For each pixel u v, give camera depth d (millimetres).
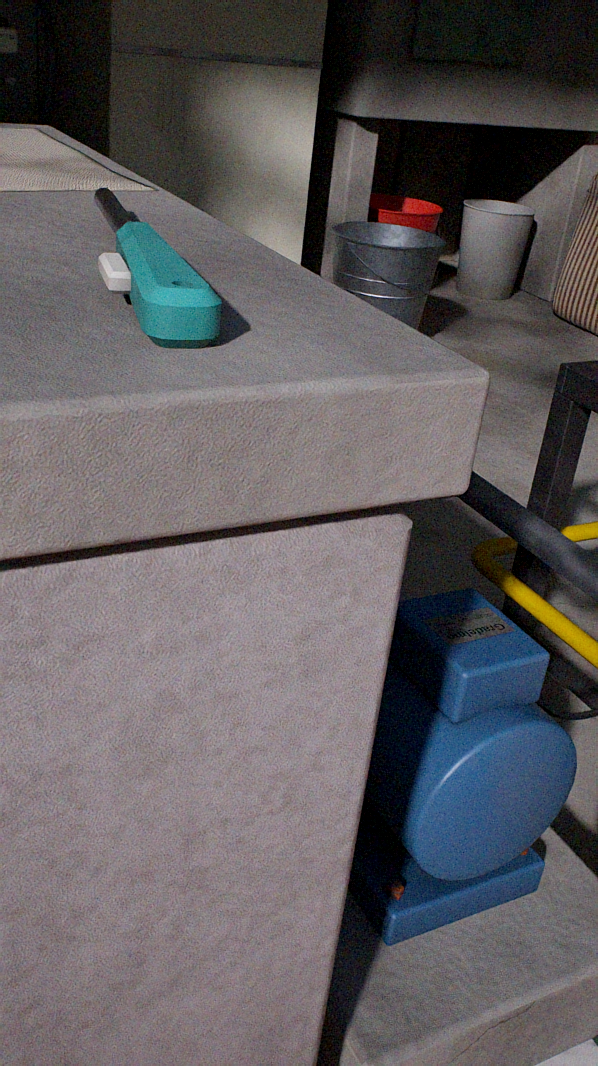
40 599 347
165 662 386
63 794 394
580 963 770
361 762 469
